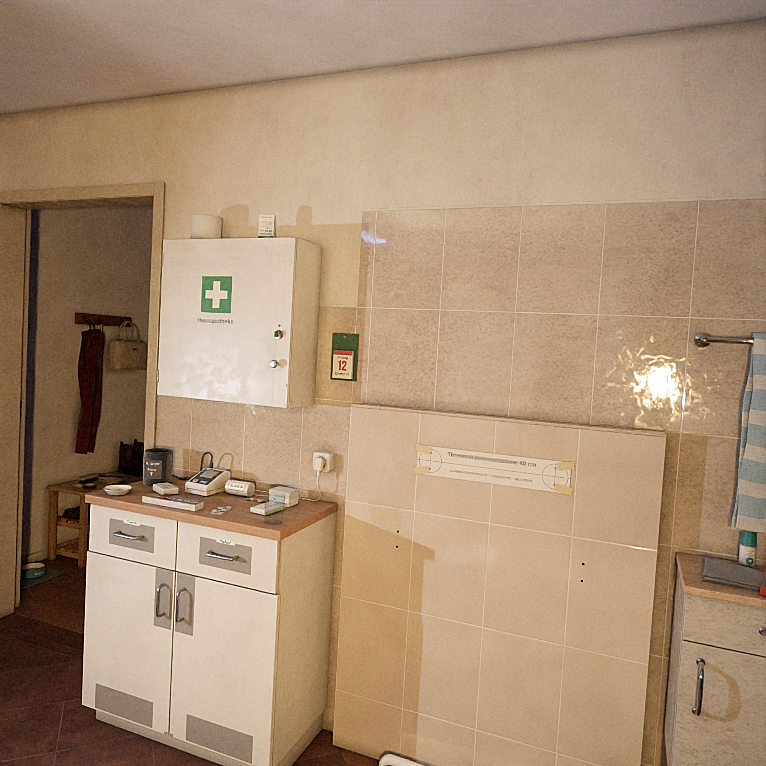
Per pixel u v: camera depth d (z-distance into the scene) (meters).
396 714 2.090
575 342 1.912
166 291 2.256
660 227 1.815
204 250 2.188
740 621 1.510
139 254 4.332
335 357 2.205
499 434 1.937
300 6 1.775
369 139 2.155
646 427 1.842
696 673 1.549
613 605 1.822
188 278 2.217
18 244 2.938
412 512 2.052
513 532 1.927
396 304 2.131
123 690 2.123
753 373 1.655
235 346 2.148
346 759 2.110
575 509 1.856
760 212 1.720
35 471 3.682
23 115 2.783
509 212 1.979
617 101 1.852
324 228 2.229
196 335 2.210
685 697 1.559
